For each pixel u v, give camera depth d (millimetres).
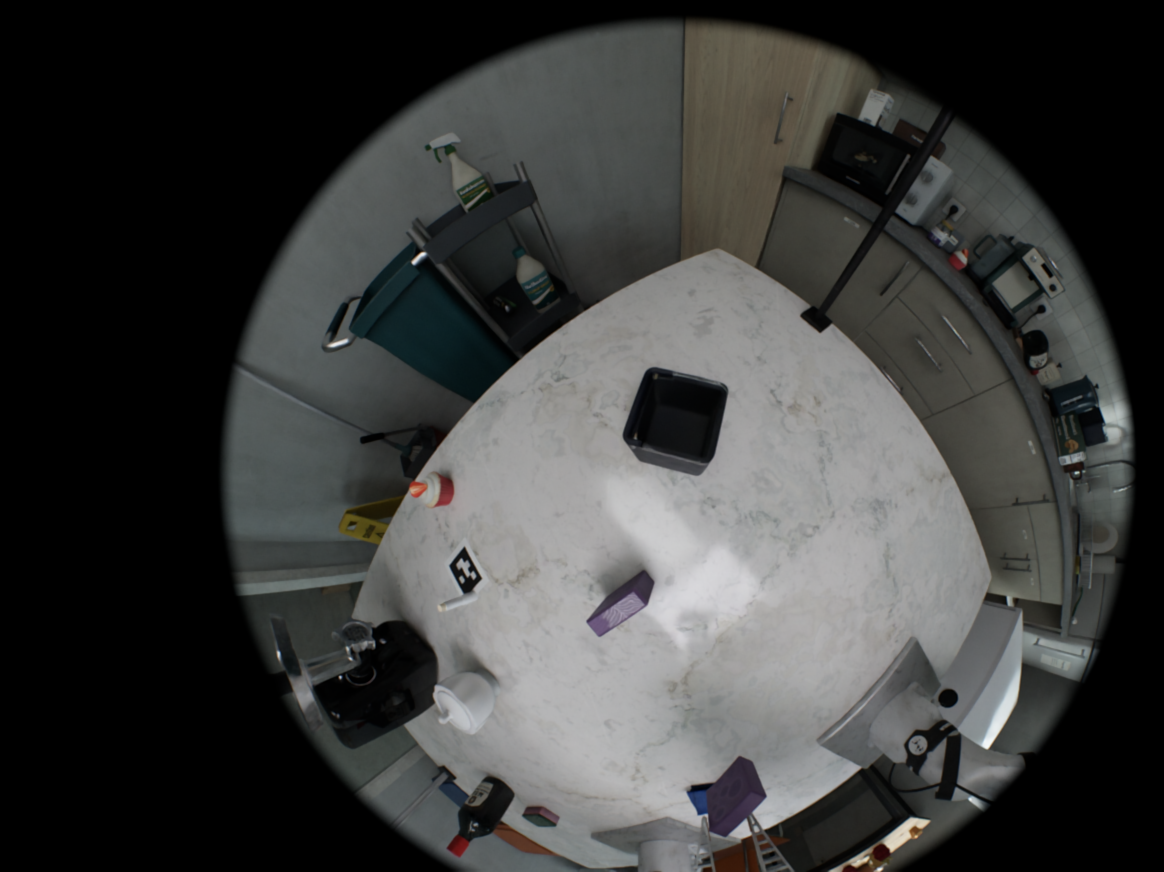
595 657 262
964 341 342
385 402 538
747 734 230
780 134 232
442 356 411
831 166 291
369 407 473
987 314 214
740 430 326
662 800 185
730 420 329
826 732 218
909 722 146
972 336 307
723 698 249
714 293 384
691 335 359
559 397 336
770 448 322
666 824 150
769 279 400
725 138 330
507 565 285
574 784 188
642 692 251
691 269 401
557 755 209
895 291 453
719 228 778
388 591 255
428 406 768
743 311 374
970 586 263
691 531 299
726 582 286
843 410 337
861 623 267
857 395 344
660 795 190
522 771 185
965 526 293
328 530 424
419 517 294
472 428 328
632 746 224
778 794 180
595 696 247
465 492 305
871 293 535
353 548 605
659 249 1011
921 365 546
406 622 245
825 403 338
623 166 457
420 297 252
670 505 306
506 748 200
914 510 303
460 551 285
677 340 357
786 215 521
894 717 176
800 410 334
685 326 364
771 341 360
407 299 227
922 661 225
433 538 287
